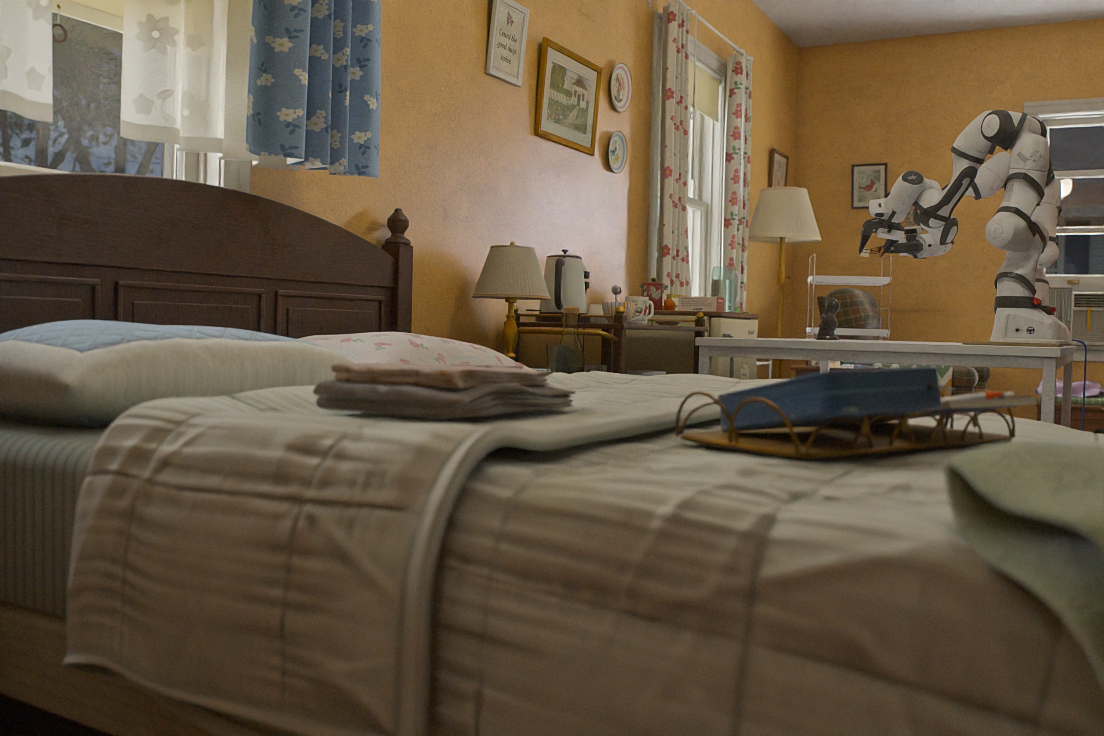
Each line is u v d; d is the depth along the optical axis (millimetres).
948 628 738
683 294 4417
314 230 2411
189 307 2091
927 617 746
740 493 899
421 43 2854
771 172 5836
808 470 1077
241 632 1005
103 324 1558
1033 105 5679
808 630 788
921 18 5672
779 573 805
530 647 888
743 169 5059
